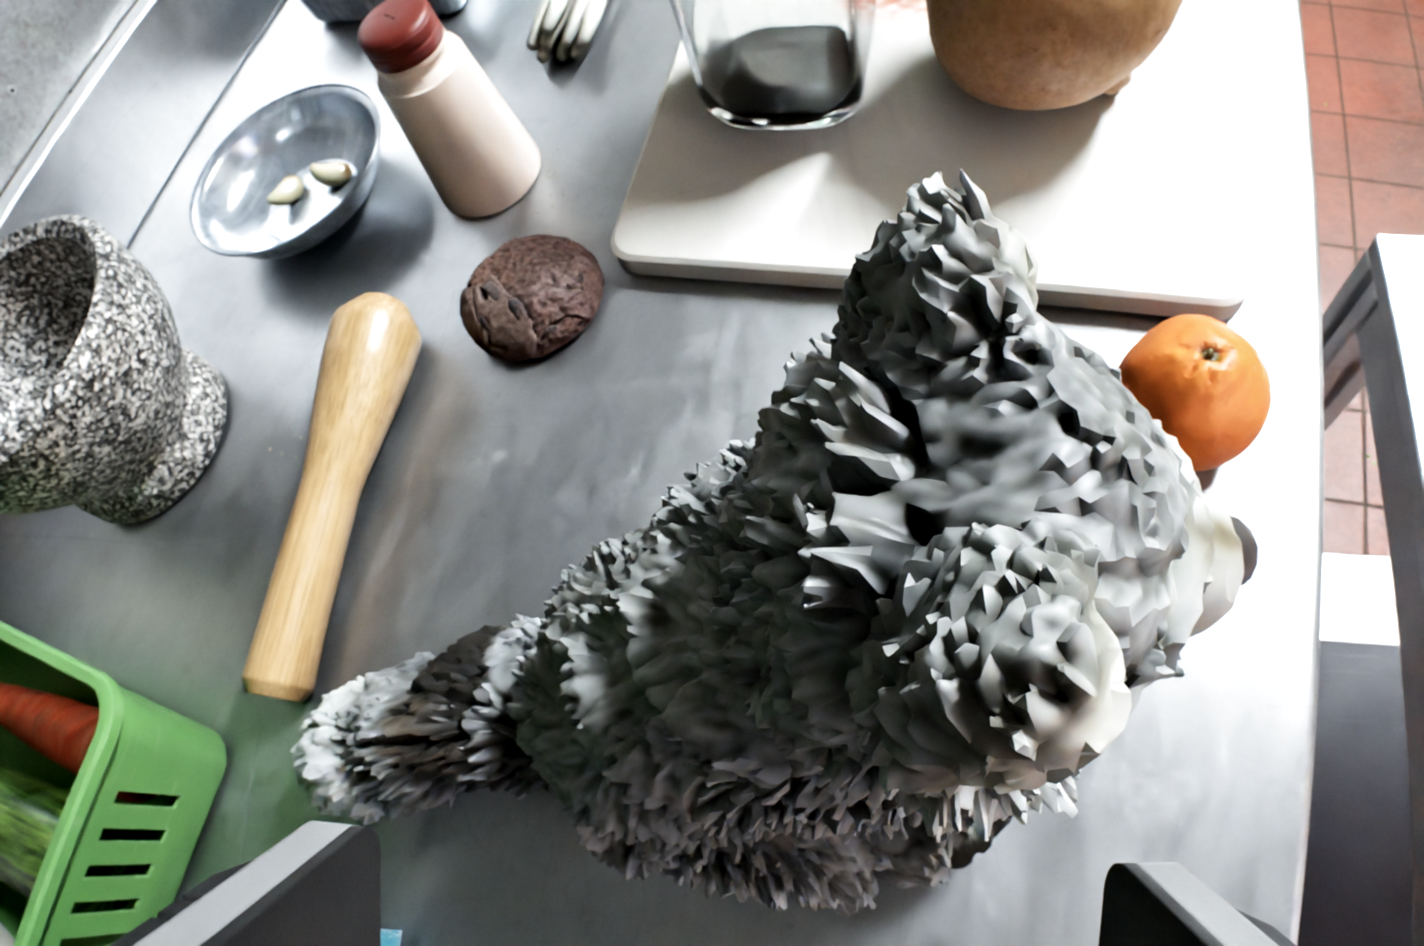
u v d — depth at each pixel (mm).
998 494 142
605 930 305
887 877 274
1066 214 368
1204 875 271
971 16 335
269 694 345
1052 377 145
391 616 375
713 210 410
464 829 330
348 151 502
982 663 118
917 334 157
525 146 451
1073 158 379
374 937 92
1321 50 1443
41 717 357
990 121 397
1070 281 354
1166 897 79
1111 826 284
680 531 230
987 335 150
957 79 367
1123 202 364
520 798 303
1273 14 408
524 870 319
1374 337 503
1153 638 148
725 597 195
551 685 263
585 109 479
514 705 277
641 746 227
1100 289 350
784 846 252
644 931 302
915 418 161
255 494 419
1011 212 374
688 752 204
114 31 502
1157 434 154
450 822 333
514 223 455
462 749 293
